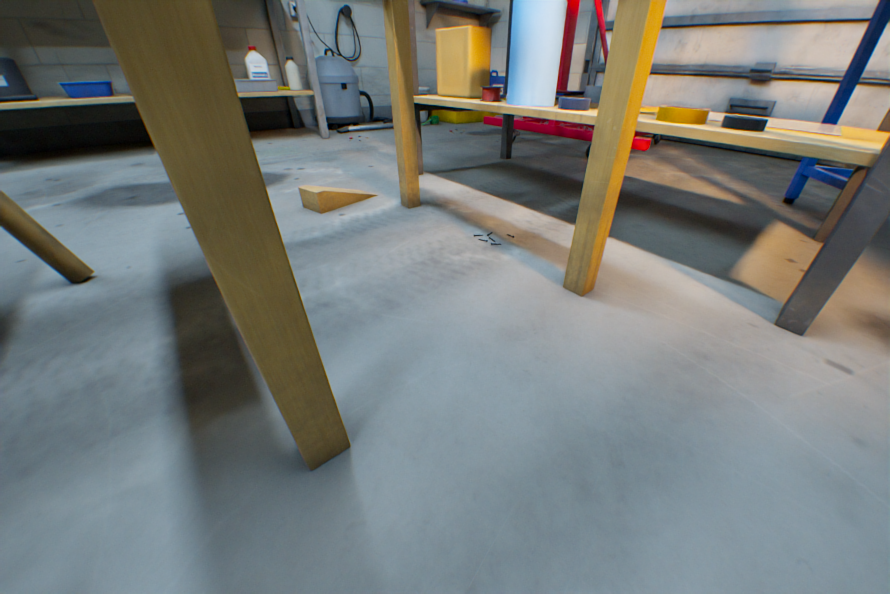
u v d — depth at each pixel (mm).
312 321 523
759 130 553
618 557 269
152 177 1218
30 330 479
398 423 374
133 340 471
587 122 708
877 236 900
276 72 2177
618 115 444
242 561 258
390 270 666
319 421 302
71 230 795
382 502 302
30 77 1502
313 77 1822
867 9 1447
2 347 445
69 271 573
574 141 2129
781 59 1748
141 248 721
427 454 343
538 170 1421
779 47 1737
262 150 1670
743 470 333
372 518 290
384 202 1017
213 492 302
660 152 1898
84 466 313
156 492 298
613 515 297
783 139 485
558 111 750
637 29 392
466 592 248
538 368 451
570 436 365
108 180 1179
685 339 508
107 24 129
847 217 433
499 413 389
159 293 575
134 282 603
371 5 2378
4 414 355
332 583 249
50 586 233
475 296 595
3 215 492
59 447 328
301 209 950
